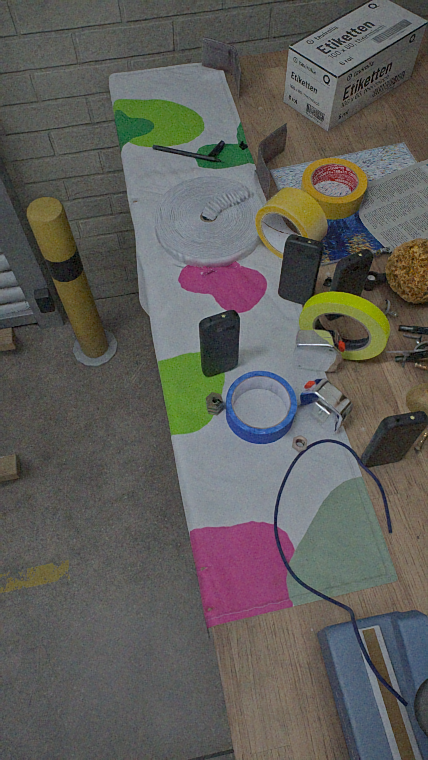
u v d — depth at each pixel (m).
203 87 1.145
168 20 1.233
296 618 0.661
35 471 1.683
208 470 0.750
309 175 0.961
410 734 0.548
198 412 0.792
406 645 0.450
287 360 0.830
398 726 0.550
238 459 0.757
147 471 1.677
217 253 0.899
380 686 0.567
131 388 1.814
